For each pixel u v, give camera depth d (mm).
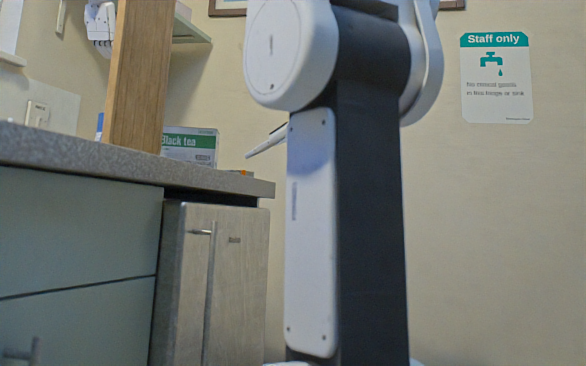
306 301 729
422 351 1914
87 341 882
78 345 862
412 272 1986
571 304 1836
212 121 2335
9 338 733
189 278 1114
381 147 780
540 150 1978
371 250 731
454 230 1985
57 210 827
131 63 1178
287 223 791
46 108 1744
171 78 2437
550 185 1942
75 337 856
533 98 2029
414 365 751
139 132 1203
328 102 782
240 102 2323
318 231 736
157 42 1289
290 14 780
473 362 1867
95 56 2013
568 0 2084
